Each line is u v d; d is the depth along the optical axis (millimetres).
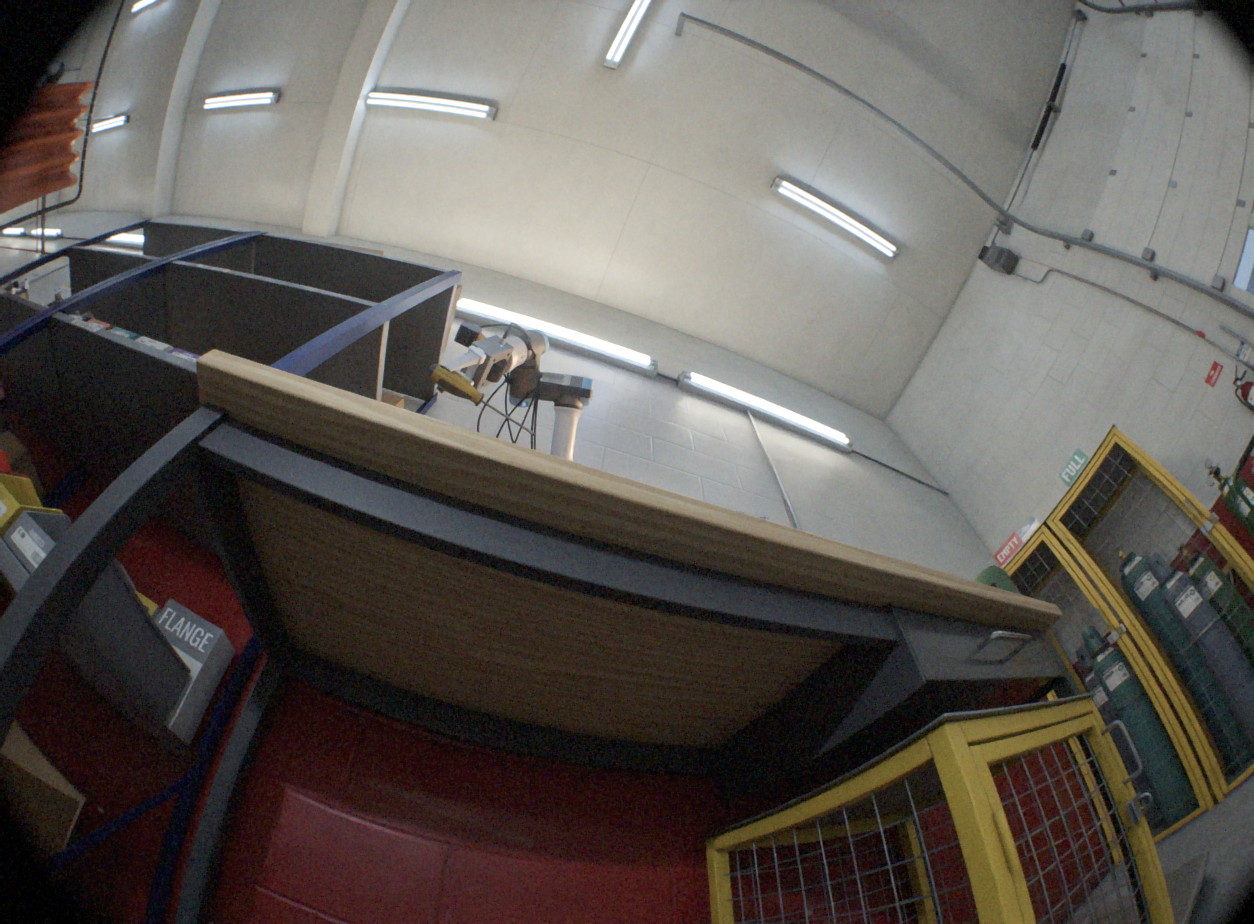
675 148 2767
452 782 603
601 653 571
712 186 2950
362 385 945
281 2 1263
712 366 3148
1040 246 2391
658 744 775
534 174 2840
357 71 1926
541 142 2688
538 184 2891
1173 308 1253
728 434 2252
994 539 2548
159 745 324
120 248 1361
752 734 709
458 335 773
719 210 3065
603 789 703
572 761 693
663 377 2541
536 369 896
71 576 125
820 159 2776
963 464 3025
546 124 2602
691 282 3415
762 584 487
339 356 895
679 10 2038
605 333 2854
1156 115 885
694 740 772
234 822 328
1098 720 417
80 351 344
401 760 592
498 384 1782
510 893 473
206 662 448
